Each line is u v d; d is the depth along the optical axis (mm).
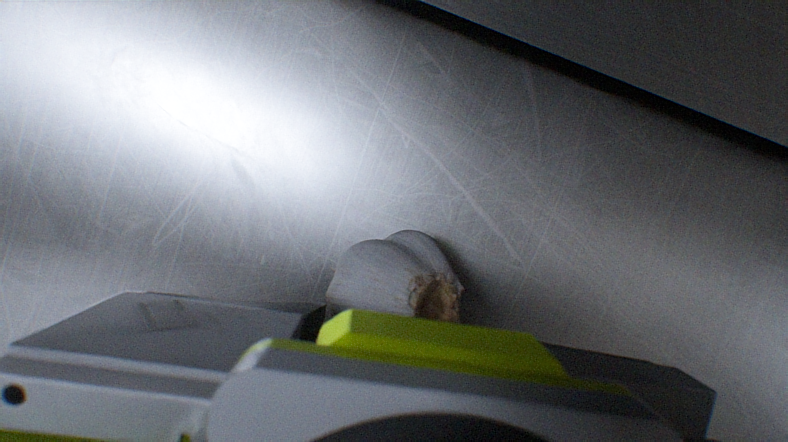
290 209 163
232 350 66
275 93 160
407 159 161
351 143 161
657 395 80
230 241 163
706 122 160
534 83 160
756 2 87
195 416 54
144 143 162
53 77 160
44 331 62
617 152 161
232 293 164
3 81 161
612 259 163
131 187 162
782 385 165
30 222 163
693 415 81
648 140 160
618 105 160
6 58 160
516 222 162
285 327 78
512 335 59
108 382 54
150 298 82
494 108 160
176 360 60
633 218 162
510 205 162
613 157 161
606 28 117
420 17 158
